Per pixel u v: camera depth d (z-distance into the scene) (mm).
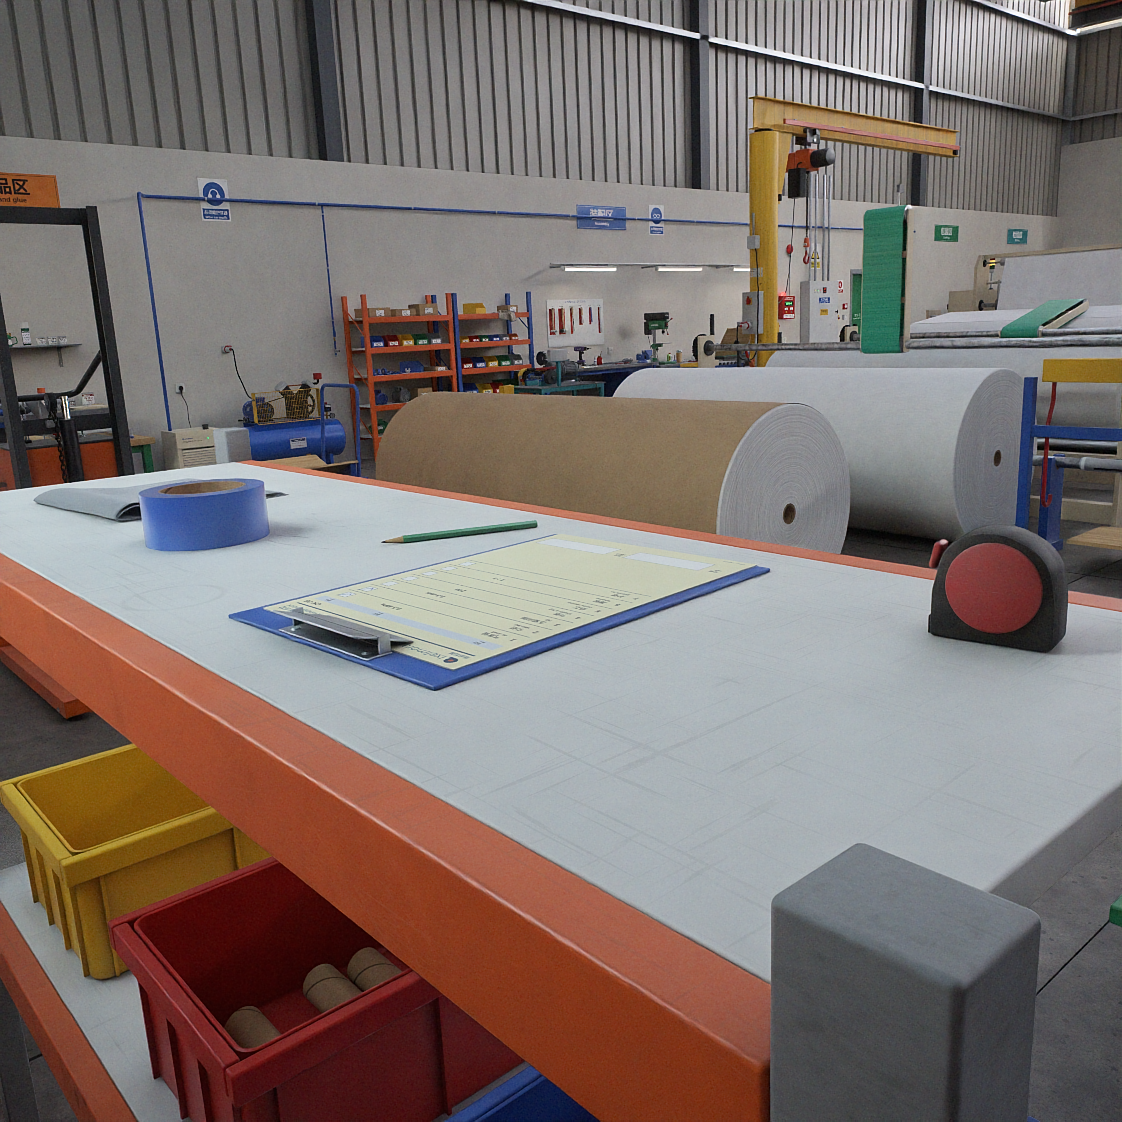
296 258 10612
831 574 739
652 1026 288
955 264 19393
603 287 13516
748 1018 275
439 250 11750
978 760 425
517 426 5422
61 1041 1083
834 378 6317
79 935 1174
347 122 10952
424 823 393
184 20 9699
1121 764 416
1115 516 6019
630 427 4824
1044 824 371
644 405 4965
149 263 9388
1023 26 20128
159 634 665
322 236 10768
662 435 4638
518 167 12526
